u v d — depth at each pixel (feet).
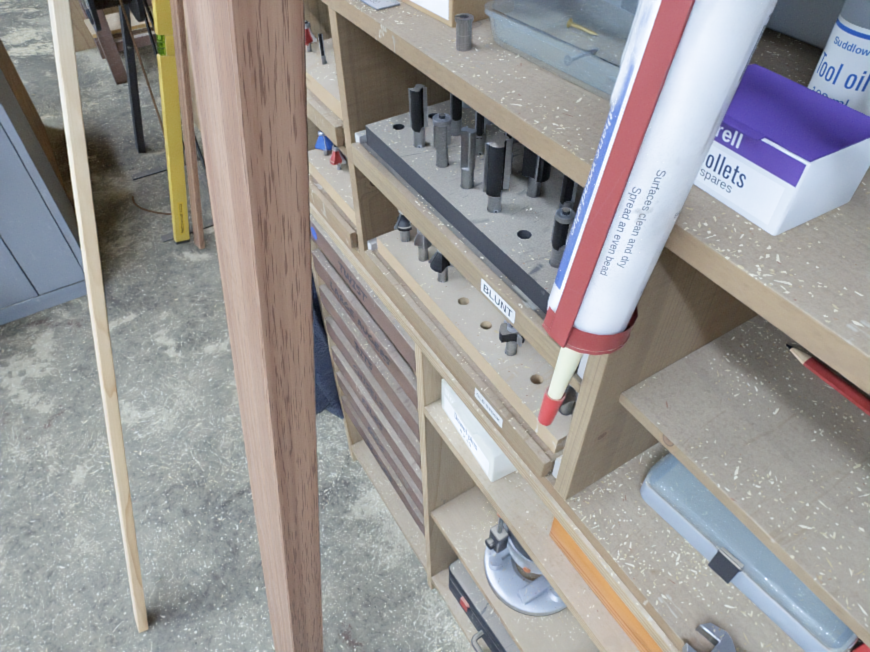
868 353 0.892
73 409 5.819
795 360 1.709
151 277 7.106
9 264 6.229
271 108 1.113
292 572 2.085
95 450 5.502
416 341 2.587
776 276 1.009
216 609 4.540
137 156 8.949
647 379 1.670
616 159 0.927
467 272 1.888
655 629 1.761
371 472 5.026
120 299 6.858
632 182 0.946
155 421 5.713
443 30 1.740
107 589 4.648
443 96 2.462
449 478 3.559
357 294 3.144
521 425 2.062
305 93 1.132
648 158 0.911
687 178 0.941
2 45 8.498
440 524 3.641
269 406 1.560
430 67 1.636
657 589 1.779
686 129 0.871
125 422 5.709
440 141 1.997
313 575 2.172
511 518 2.518
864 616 1.239
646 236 1.007
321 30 2.866
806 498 1.421
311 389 1.605
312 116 2.584
